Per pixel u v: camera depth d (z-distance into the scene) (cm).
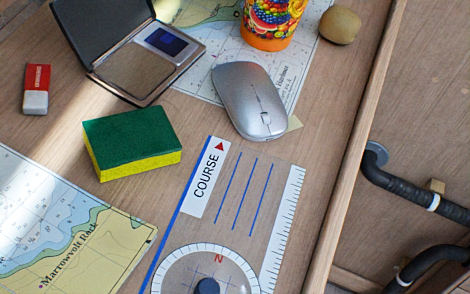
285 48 65.8
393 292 125.4
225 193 51.0
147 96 55.8
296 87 61.9
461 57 83.8
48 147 50.8
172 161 51.7
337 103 61.6
